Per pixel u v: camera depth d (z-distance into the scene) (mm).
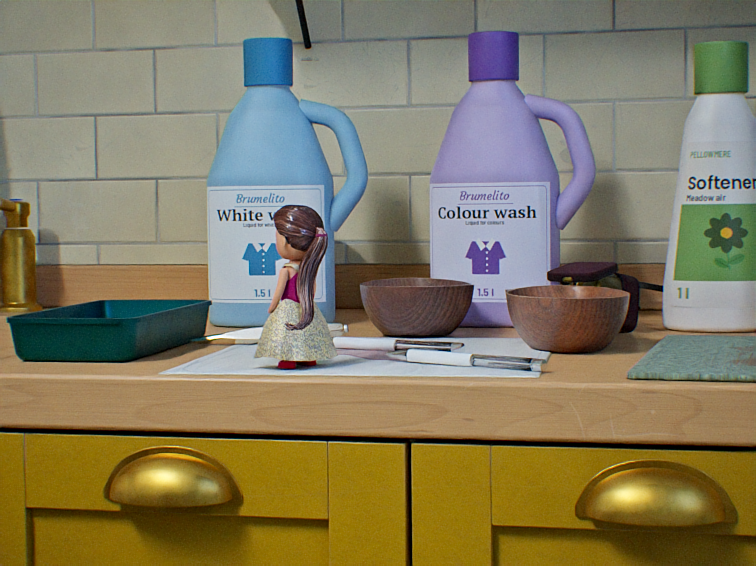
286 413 990
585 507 945
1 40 1693
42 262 1697
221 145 1393
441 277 1365
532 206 1333
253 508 1005
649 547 952
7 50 1692
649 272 1530
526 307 1107
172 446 1013
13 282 1625
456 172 1351
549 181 1340
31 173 1694
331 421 983
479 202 1343
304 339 1022
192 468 998
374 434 977
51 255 1694
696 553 945
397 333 1251
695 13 1513
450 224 1356
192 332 1231
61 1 1673
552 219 1344
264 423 994
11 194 1701
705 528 935
